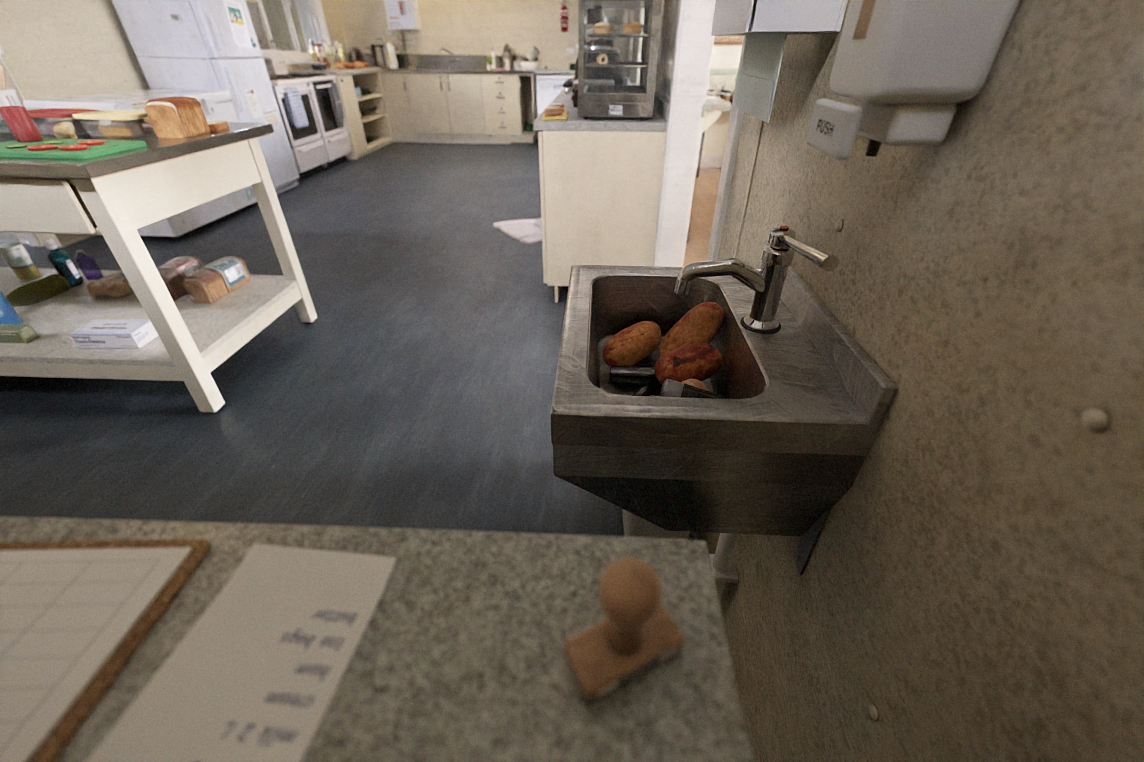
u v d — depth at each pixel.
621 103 2.240
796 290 0.731
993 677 0.384
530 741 0.244
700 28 1.963
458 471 1.647
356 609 0.299
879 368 0.534
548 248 2.573
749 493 0.615
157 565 0.321
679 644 0.271
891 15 0.386
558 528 1.455
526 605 0.303
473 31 6.849
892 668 0.506
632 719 0.253
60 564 0.322
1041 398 0.348
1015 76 0.380
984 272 0.401
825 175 0.684
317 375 2.121
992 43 0.386
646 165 2.326
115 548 0.333
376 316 2.585
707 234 3.758
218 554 0.333
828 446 0.552
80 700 0.258
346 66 6.127
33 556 0.327
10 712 0.253
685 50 2.005
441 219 4.036
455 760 0.238
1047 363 0.345
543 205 2.452
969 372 0.413
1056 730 0.334
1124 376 0.296
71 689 0.261
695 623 0.294
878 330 0.544
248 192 4.132
